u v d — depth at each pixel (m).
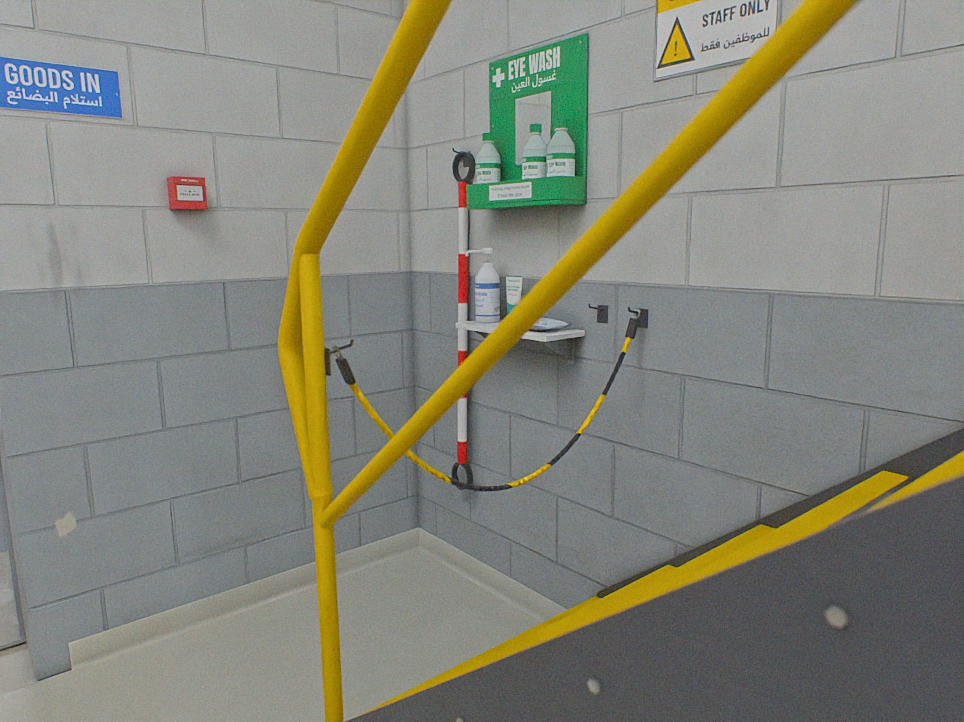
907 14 1.192
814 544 0.519
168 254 1.941
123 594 1.980
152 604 2.036
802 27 0.475
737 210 1.477
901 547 0.472
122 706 1.765
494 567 2.295
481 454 2.276
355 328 2.350
